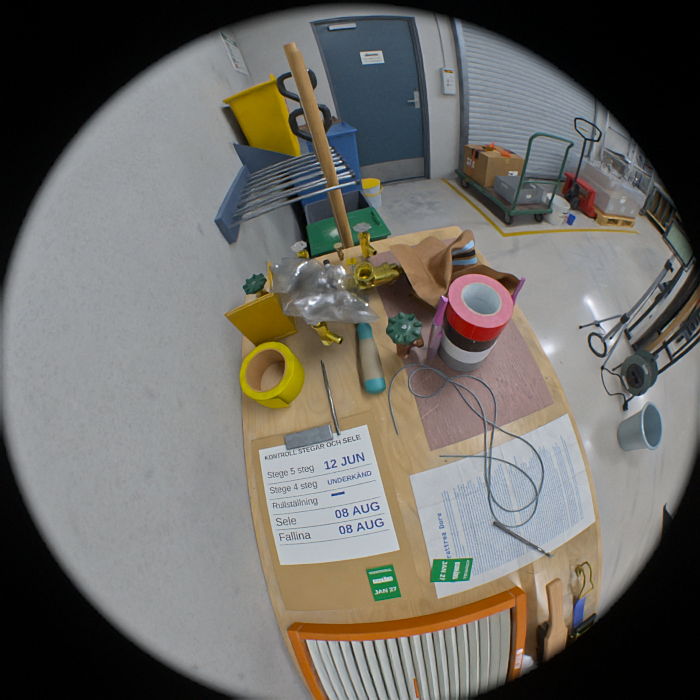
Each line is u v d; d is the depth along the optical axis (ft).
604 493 2.484
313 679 0.483
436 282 1.437
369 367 1.268
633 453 2.525
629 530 1.789
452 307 0.922
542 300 4.502
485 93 3.976
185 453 0.830
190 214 1.170
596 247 4.895
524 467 0.954
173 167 0.949
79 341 0.440
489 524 0.876
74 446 0.348
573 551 0.654
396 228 6.341
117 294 0.624
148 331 0.784
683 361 2.499
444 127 5.579
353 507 1.038
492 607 0.593
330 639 0.642
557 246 5.138
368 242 1.627
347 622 0.756
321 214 5.155
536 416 1.048
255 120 1.880
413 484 1.047
